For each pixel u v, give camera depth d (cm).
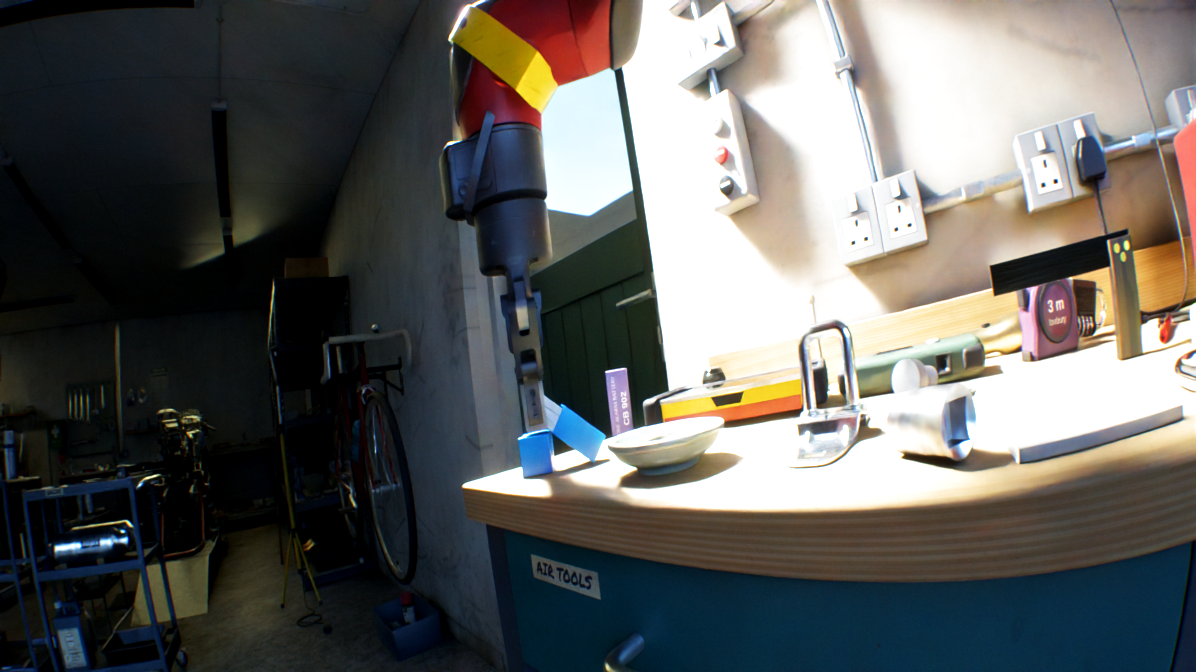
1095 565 8.4
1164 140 16.8
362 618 214.0
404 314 208.0
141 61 129.5
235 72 176.9
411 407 207.6
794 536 18.5
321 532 345.0
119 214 220.3
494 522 39.3
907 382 31.5
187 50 144.5
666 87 86.2
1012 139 39.2
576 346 139.7
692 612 25.2
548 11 35.1
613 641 30.7
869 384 40.6
